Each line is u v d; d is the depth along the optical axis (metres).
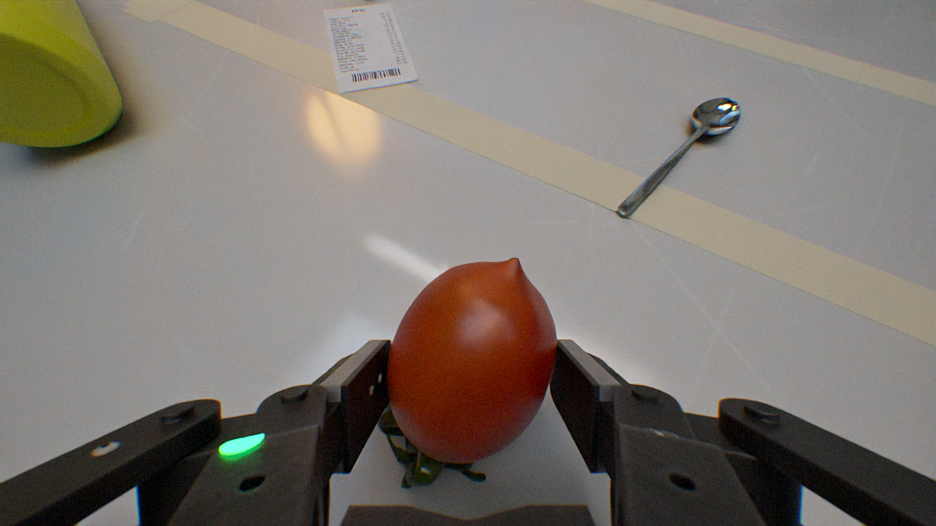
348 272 0.153
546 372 0.083
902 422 0.132
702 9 0.286
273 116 0.201
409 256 0.159
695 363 0.140
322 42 0.239
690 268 0.162
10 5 0.139
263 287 0.148
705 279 0.159
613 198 0.181
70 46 0.153
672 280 0.158
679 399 0.133
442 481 0.116
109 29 0.236
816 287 0.160
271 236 0.161
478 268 0.089
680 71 0.241
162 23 0.243
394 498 0.114
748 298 0.155
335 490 0.114
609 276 0.158
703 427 0.058
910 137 0.216
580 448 0.075
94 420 0.121
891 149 0.210
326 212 0.169
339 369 0.076
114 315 0.139
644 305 0.152
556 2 0.281
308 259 0.156
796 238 0.173
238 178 0.177
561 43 0.252
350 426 0.069
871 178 0.197
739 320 0.150
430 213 0.171
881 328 0.151
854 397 0.136
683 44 0.258
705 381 0.137
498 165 0.189
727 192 0.187
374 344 0.096
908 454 0.127
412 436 0.084
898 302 0.158
